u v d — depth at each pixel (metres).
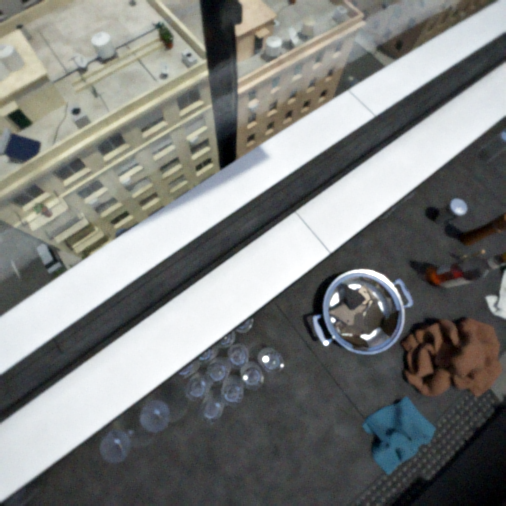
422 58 0.726
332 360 0.941
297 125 0.659
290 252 0.694
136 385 0.607
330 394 0.912
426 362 0.889
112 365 0.617
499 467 1.635
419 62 0.722
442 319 0.934
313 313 0.981
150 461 0.851
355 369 0.934
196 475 0.843
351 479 0.846
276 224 0.719
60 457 0.566
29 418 0.584
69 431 0.580
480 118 0.816
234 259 0.687
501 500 1.585
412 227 1.073
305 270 0.682
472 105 0.828
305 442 0.873
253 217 0.602
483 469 1.633
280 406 0.901
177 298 0.659
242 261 0.686
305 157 0.636
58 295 0.545
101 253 0.569
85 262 0.563
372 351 0.888
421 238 1.062
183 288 0.672
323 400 0.907
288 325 0.969
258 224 0.662
